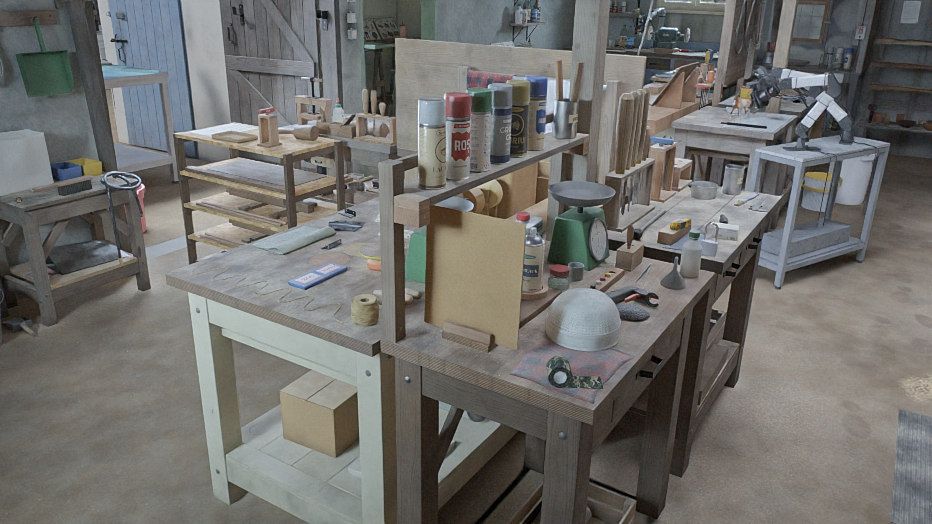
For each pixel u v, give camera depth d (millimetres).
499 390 1605
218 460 2407
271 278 2166
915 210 5796
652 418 2322
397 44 3461
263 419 2575
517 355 1694
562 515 1665
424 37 6630
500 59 3192
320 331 1883
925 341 3676
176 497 2484
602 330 1707
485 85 3156
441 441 1998
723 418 2996
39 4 3706
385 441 1955
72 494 2489
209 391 2316
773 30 7824
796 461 2737
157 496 2487
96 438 2786
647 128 2654
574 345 1720
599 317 1705
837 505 2512
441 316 1772
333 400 2358
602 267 2217
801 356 3504
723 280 2539
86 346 3459
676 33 8090
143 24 6726
